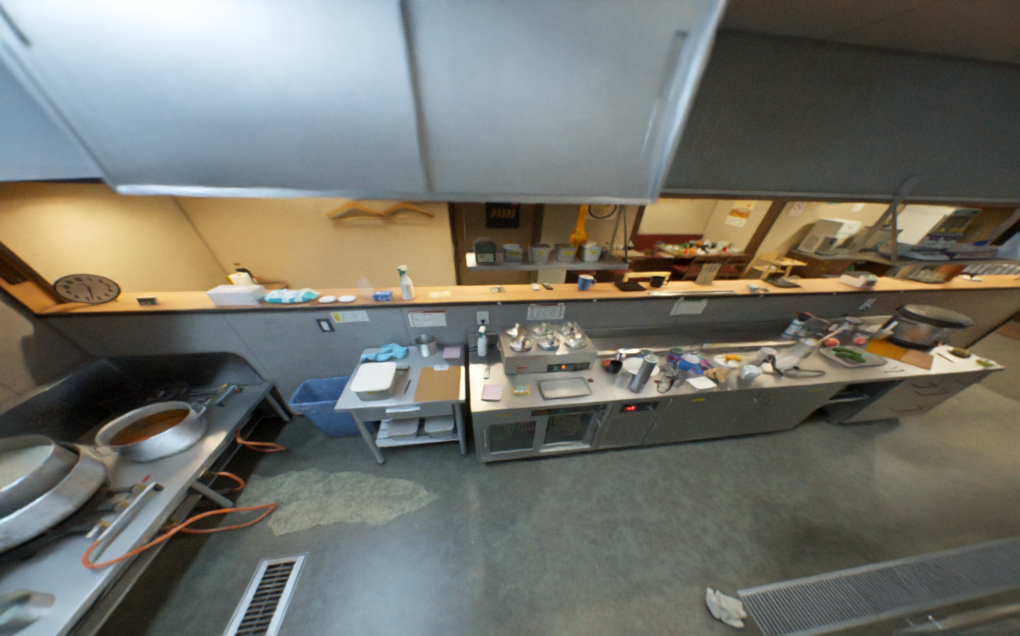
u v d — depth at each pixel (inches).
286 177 26.76
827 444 88.72
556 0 22.25
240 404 72.64
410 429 74.39
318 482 72.77
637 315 83.20
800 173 62.23
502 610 53.16
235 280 92.49
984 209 179.91
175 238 86.67
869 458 84.83
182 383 71.16
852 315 96.78
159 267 81.59
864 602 56.05
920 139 60.96
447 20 22.15
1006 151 65.45
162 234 83.05
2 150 34.48
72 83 21.22
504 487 73.35
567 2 22.40
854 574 60.24
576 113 27.12
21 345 57.36
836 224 168.48
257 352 73.47
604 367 73.69
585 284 78.61
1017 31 42.44
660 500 71.87
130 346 67.42
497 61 24.04
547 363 68.71
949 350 87.23
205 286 95.33
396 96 24.13
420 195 29.17
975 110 58.62
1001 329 162.44
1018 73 55.22
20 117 36.09
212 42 20.86
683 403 69.28
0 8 18.94
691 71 26.06
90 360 66.77
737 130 55.02
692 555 61.83
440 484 73.43
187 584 54.77
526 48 23.77
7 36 19.46
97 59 20.64
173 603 52.41
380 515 66.56
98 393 66.39
